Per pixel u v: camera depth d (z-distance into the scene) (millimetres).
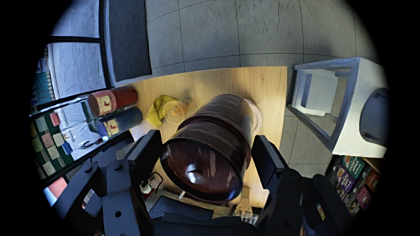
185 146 90
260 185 402
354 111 307
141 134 498
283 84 275
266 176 70
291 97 1039
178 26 1112
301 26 791
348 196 691
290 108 984
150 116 369
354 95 292
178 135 83
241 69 294
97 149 1383
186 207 456
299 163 1226
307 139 1112
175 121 413
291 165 1266
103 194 52
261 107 312
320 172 1171
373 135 255
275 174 62
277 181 59
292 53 905
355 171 680
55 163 810
